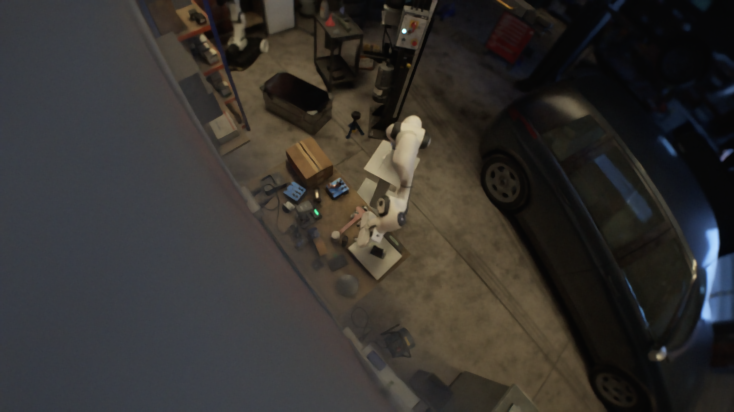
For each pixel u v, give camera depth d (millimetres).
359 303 2180
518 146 2185
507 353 2152
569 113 1760
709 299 2869
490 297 2369
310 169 1519
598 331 1912
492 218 2754
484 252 2564
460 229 2633
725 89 2090
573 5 6198
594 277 1825
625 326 1611
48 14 54
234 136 1750
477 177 2961
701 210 1354
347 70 3167
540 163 2043
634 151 1468
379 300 2216
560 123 1825
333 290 1386
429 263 2428
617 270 1641
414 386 1765
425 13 1600
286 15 3415
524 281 2492
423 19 1615
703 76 2443
